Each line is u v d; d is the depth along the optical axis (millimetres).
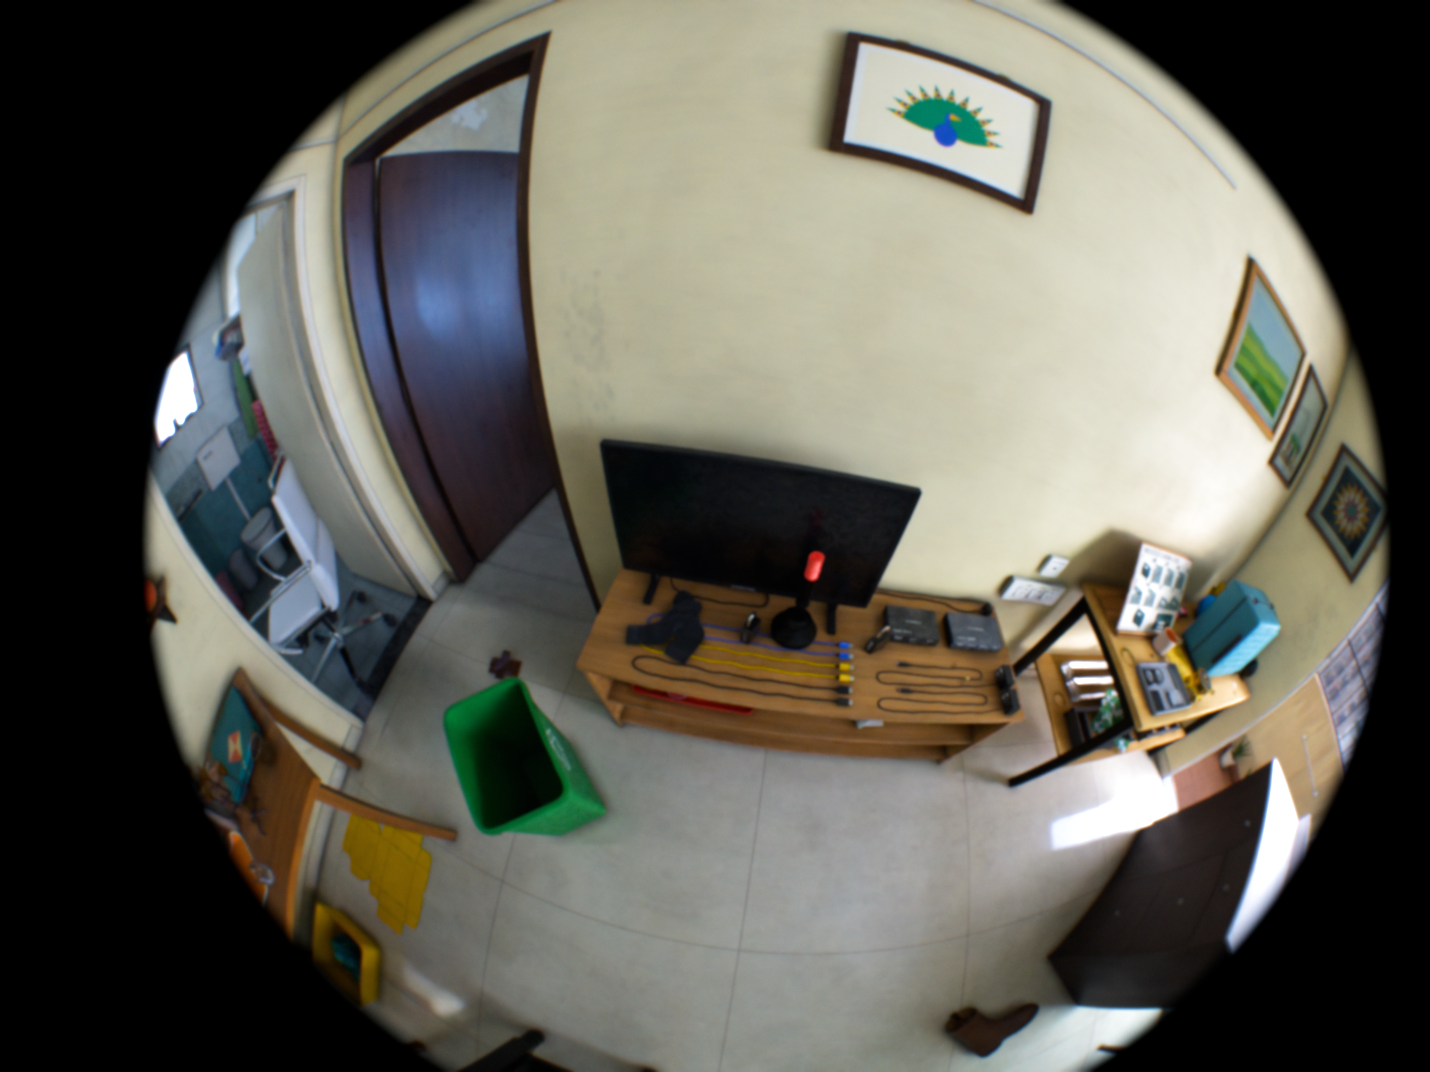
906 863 971
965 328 641
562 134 377
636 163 455
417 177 476
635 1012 467
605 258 608
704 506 874
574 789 766
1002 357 665
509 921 610
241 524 892
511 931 582
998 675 974
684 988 579
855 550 917
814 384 789
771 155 446
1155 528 873
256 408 686
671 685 887
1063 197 369
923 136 364
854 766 1260
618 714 1206
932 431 825
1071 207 377
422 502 1233
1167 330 467
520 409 1719
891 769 1254
